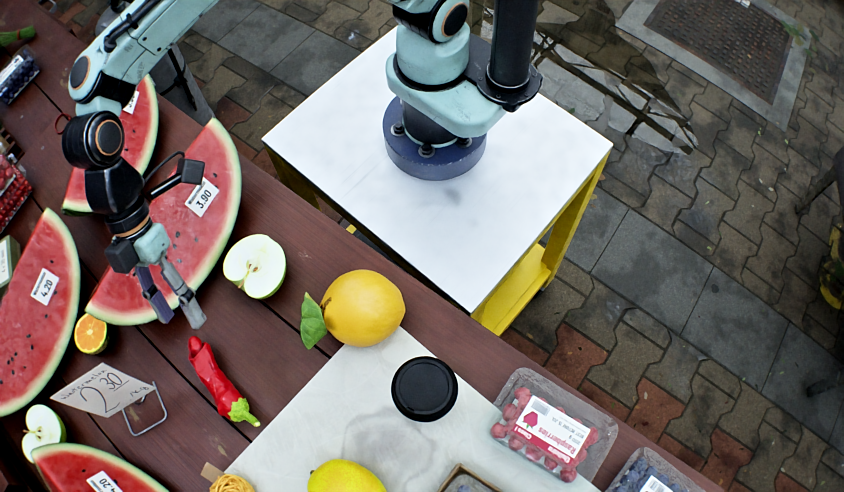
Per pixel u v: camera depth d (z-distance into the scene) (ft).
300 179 3.119
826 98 6.070
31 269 2.001
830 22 6.760
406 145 2.838
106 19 4.154
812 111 5.972
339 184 2.932
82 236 2.415
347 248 2.336
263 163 5.815
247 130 6.014
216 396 1.994
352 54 6.405
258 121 6.057
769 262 5.144
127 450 1.995
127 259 1.490
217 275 2.306
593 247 5.296
